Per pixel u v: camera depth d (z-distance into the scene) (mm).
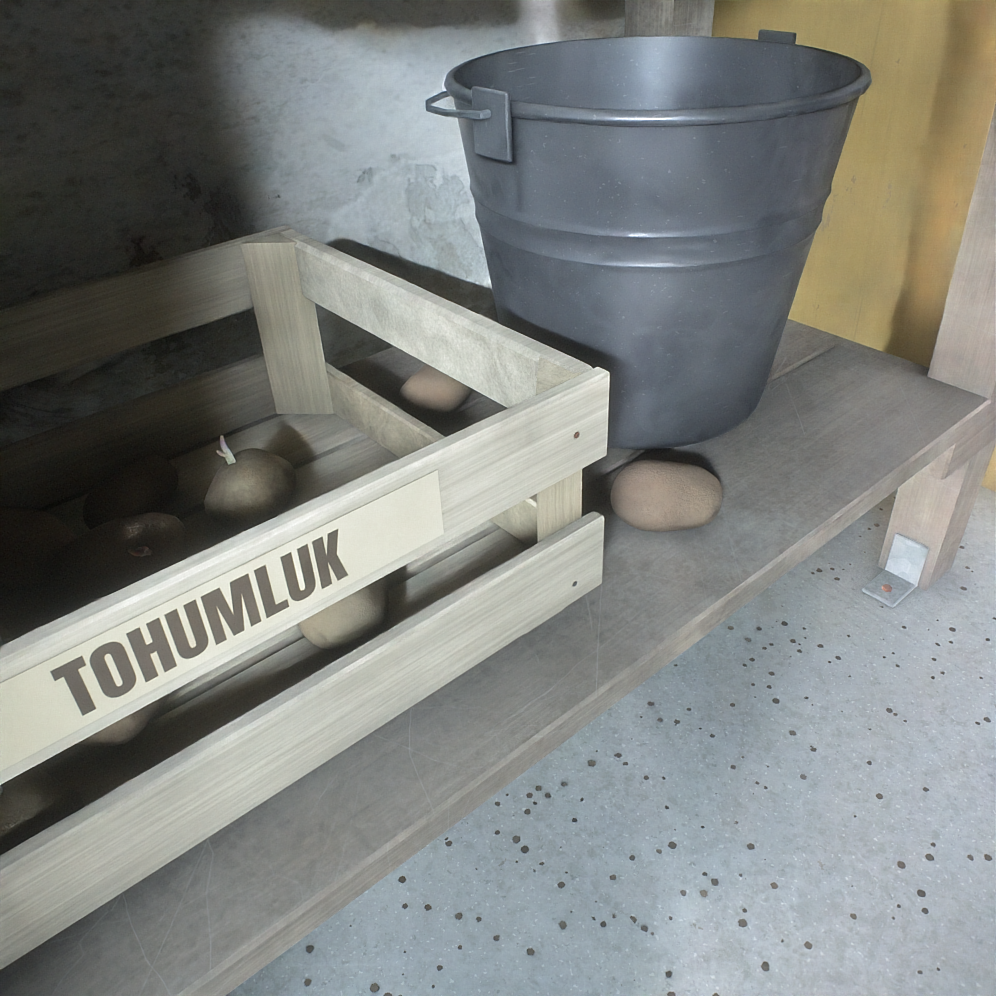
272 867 353
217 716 403
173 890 346
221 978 322
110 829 314
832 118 469
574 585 448
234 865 354
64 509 544
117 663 285
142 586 284
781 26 842
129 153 605
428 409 608
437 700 422
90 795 370
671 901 540
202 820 343
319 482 557
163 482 520
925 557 743
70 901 316
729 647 714
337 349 792
